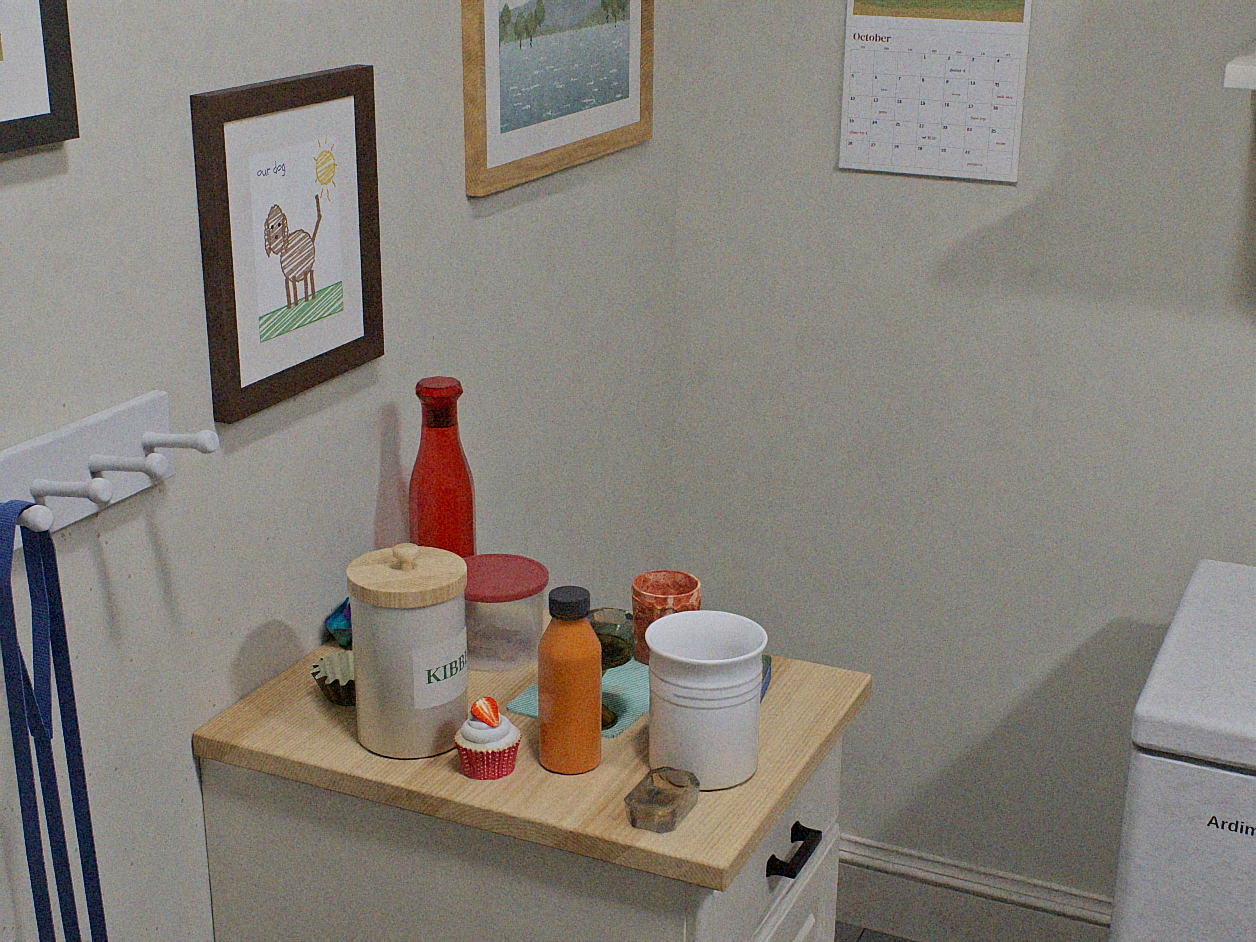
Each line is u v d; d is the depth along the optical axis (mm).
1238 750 2095
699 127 2852
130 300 1717
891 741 3049
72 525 1690
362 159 2015
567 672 1783
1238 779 2111
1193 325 2618
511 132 2335
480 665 2068
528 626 2173
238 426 1907
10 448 1591
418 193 2171
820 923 2122
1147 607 2781
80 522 1699
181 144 1752
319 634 2116
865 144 2735
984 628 2910
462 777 1820
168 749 1879
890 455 2887
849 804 3124
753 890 1842
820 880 2079
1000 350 2754
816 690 2014
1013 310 2726
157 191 1729
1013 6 2580
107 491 1576
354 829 1865
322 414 2051
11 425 1596
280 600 2030
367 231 2046
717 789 1801
